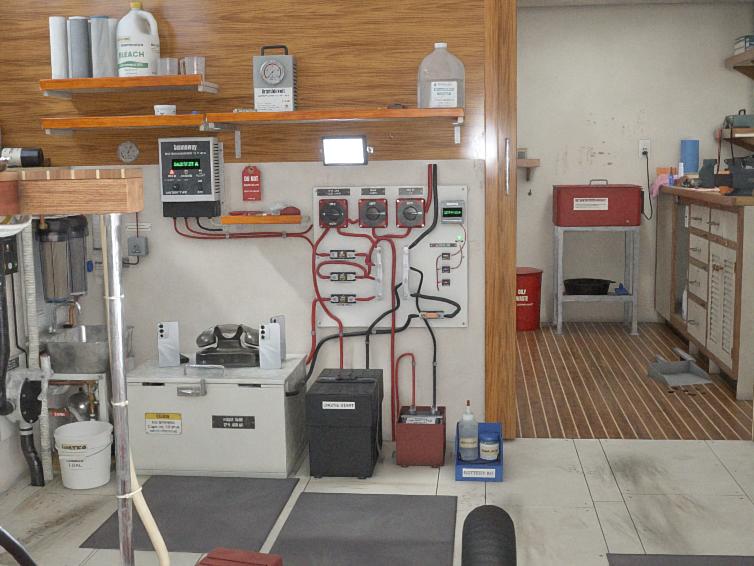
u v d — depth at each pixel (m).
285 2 3.495
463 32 3.440
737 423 3.814
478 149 3.491
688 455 3.424
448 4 3.432
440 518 2.868
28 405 3.149
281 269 3.635
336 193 3.558
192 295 3.689
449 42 3.450
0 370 2.999
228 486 3.179
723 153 5.934
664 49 5.888
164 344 3.413
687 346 5.347
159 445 3.287
